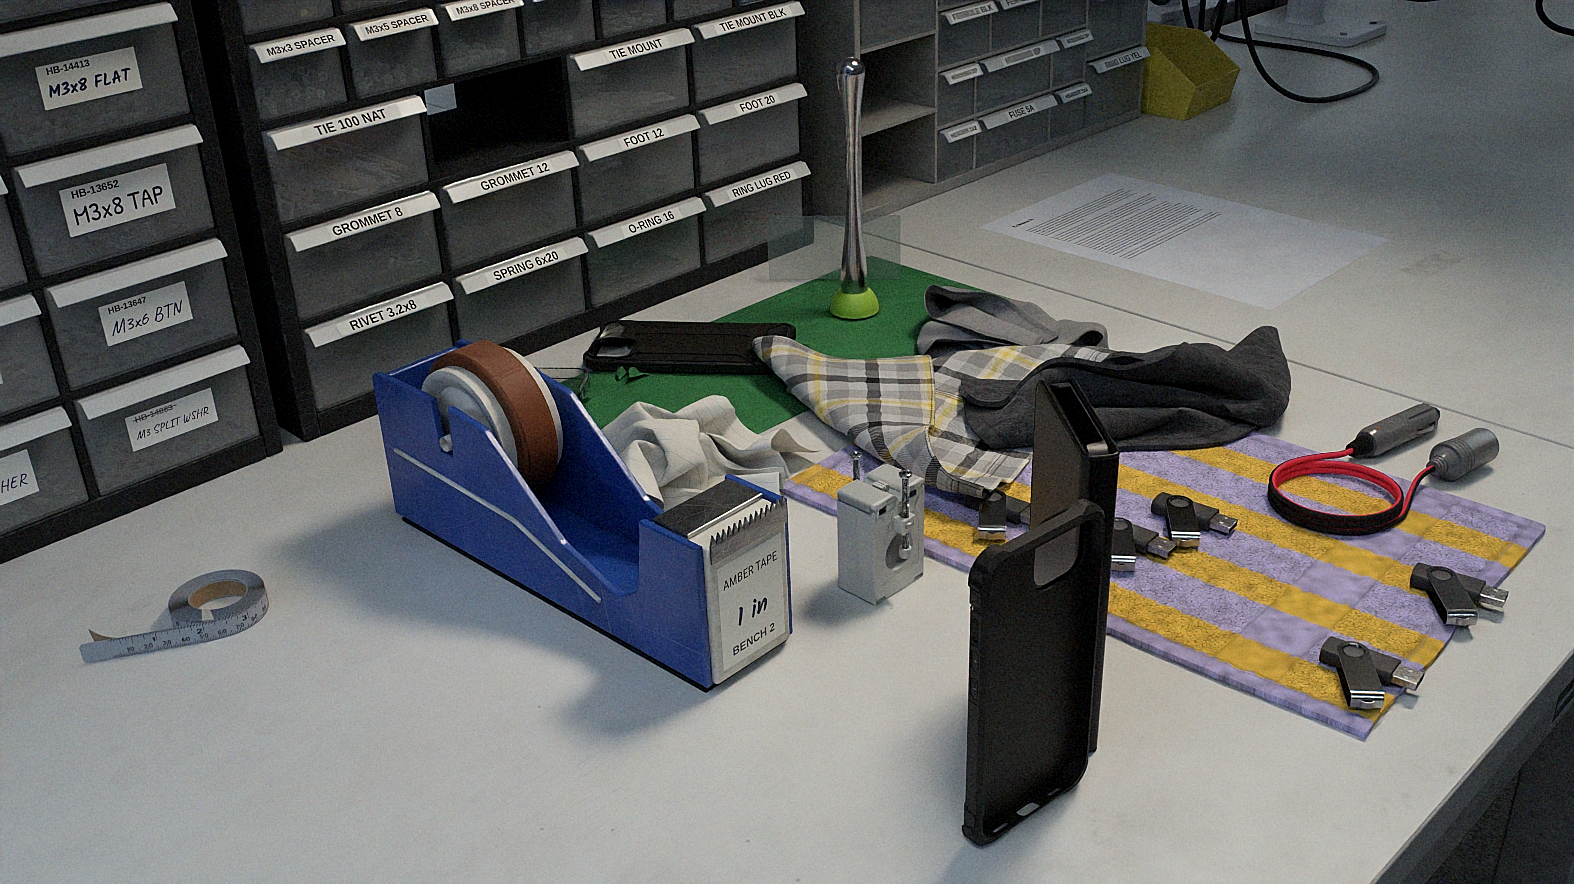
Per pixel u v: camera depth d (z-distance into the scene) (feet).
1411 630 2.665
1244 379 3.321
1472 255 4.262
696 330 3.871
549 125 3.787
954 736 2.477
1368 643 2.636
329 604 2.881
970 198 4.817
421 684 2.649
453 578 2.949
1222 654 2.623
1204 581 2.826
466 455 2.850
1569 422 3.360
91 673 2.705
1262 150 5.168
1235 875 2.176
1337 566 2.854
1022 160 5.120
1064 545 2.325
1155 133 5.375
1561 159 5.001
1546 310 3.909
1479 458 3.131
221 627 2.781
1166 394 3.334
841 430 3.353
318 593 2.916
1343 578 2.818
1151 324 3.906
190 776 2.445
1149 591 2.804
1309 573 2.837
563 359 3.835
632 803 2.359
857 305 3.966
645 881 2.208
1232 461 3.227
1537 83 5.834
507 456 2.775
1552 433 3.318
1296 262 4.251
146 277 3.044
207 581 2.887
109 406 3.074
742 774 2.412
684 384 3.677
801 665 2.663
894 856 2.237
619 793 2.381
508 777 2.423
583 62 3.667
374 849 2.284
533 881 2.215
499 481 2.801
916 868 2.214
